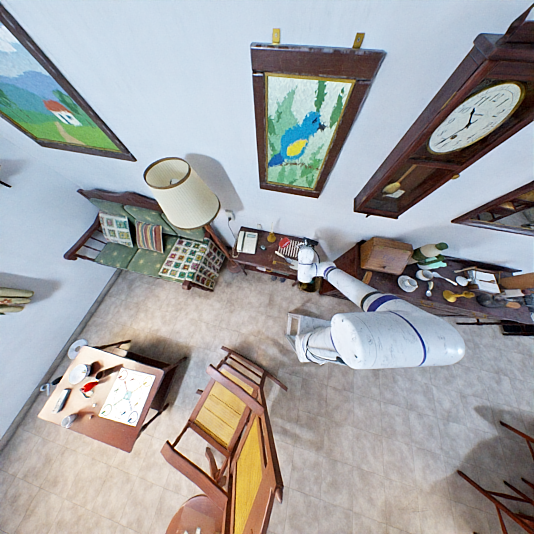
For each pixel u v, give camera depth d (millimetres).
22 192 1157
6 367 1268
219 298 1862
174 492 1232
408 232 975
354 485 1236
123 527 1164
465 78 348
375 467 1276
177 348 1649
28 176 1167
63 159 1116
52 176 1281
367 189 698
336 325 368
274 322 1744
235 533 640
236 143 693
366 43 376
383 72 411
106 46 493
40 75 611
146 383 1172
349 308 1797
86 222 1565
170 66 501
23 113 804
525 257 936
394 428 1371
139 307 1830
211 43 435
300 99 494
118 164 1023
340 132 539
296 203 969
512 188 599
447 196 692
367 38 370
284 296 1863
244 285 1925
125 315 1794
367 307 450
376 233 1061
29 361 1389
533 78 316
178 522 828
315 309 1797
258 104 519
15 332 1274
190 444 1345
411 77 408
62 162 1154
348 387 1495
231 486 853
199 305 1831
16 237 1176
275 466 630
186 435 1368
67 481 1263
